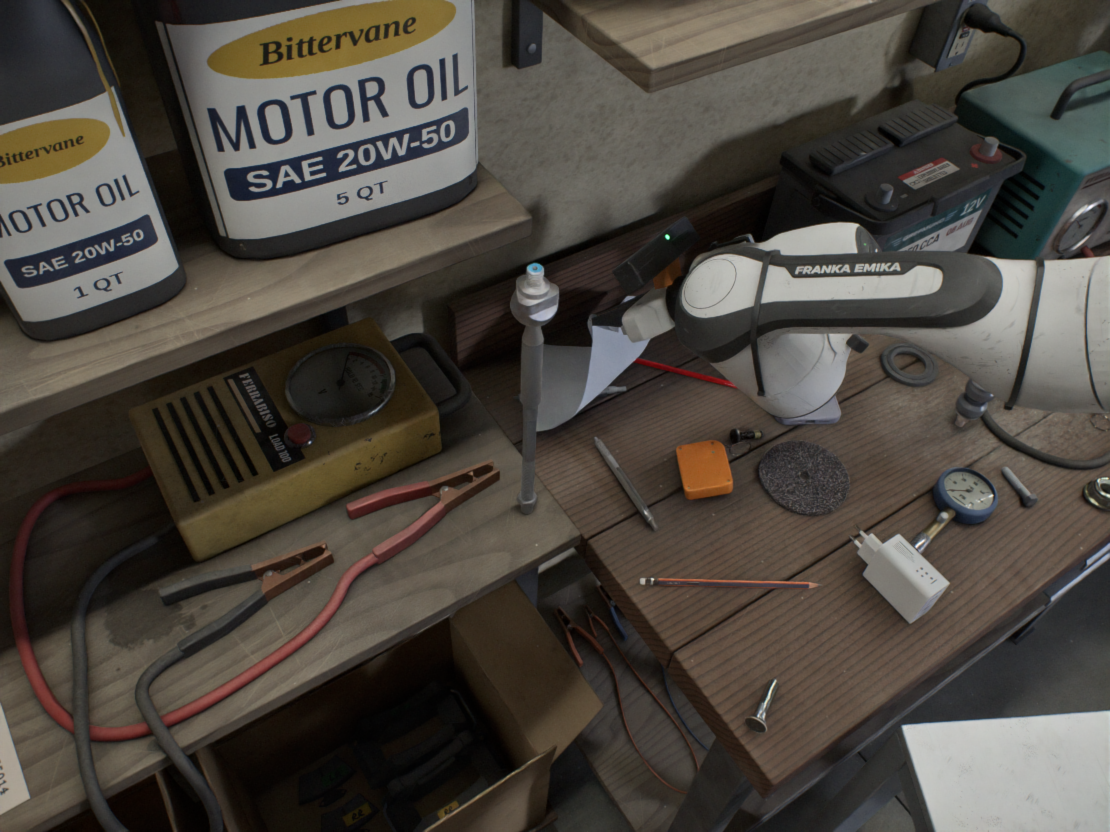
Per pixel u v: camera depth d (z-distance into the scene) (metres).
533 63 0.864
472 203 0.657
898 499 0.992
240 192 0.559
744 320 0.700
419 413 0.826
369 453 0.816
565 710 1.289
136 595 0.768
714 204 1.163
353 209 0.604
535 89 0.908
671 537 0.948
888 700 0.841
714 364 0.759
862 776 1.108
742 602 0.901
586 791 1.640
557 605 1.640
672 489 0.988
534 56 0.859
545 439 1.026
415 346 0.930
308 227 0.597
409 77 0.556
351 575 0.775
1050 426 1.071
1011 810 0.944
